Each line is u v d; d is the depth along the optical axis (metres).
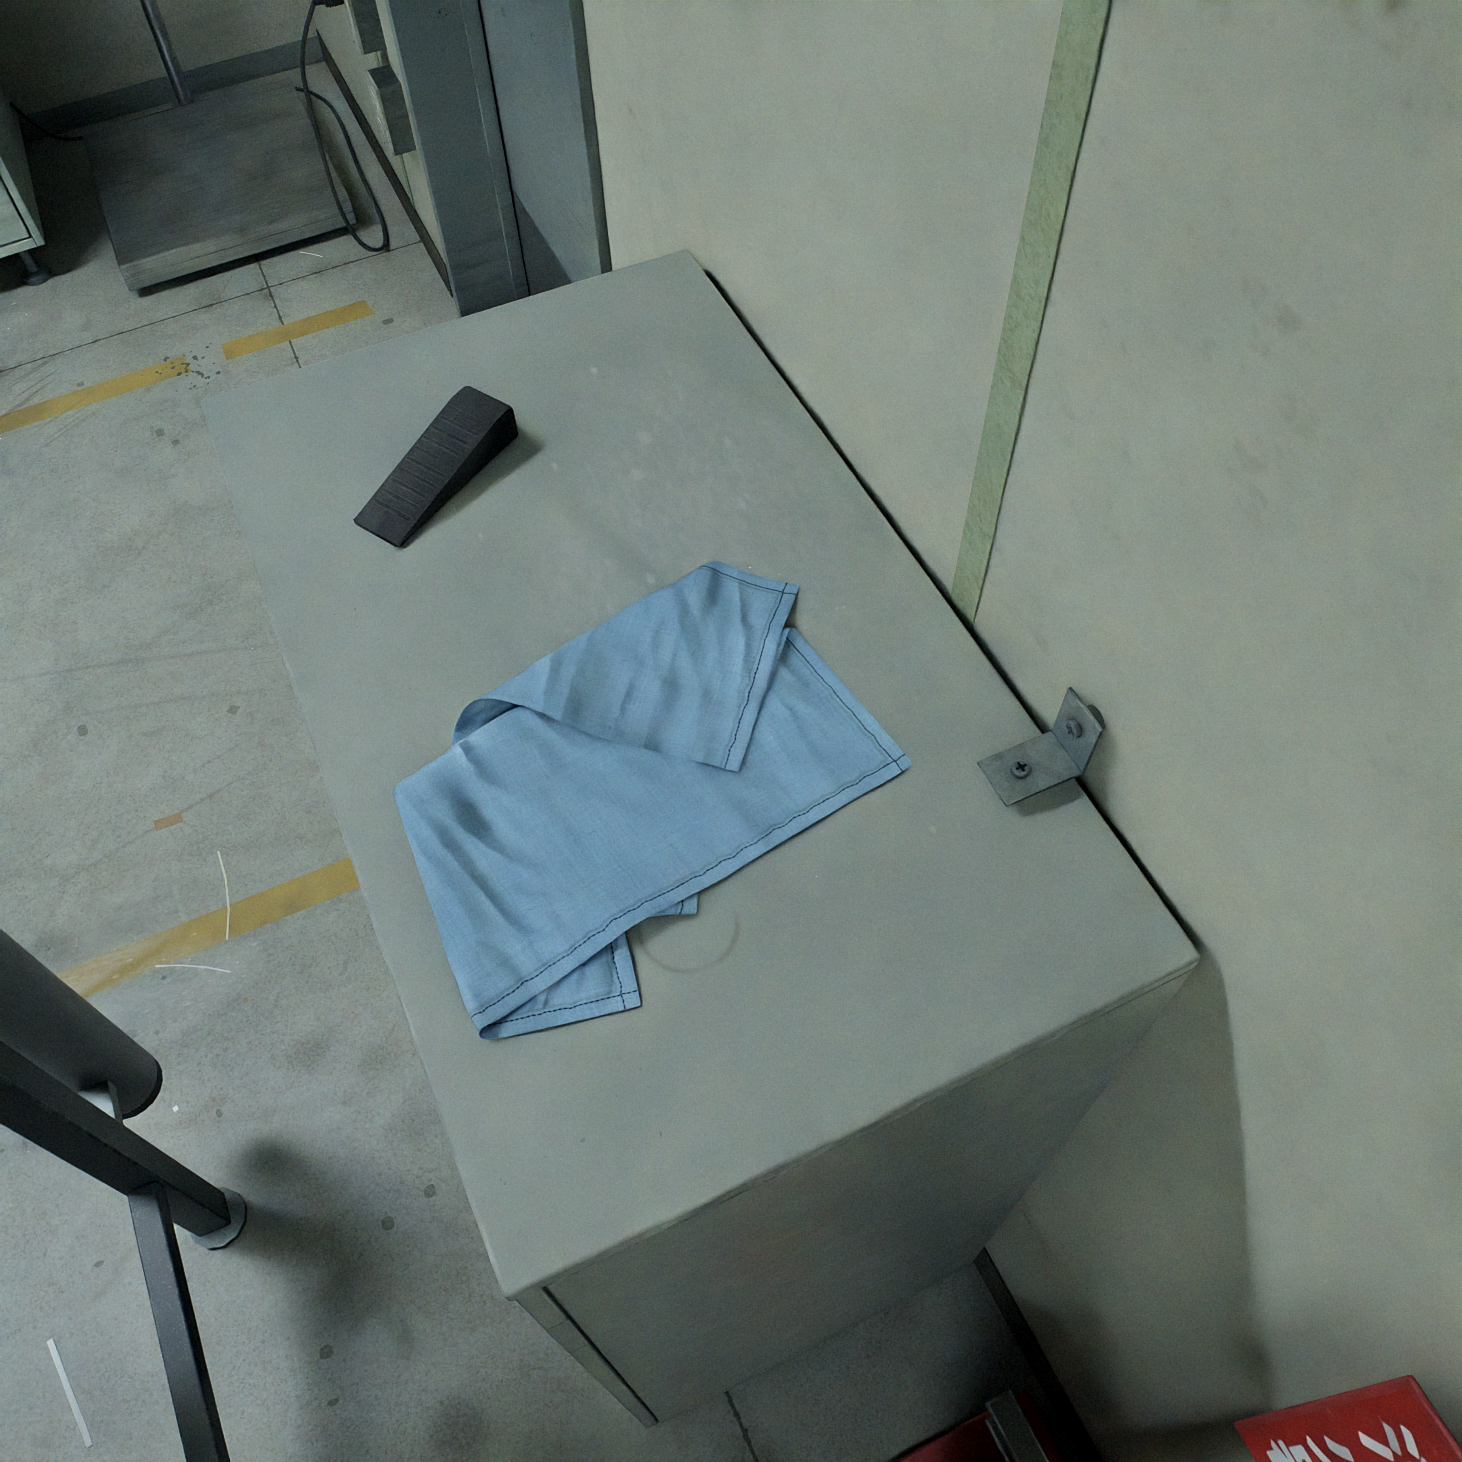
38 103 2.618
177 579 1.965
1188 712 0.608
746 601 0.785
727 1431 1.306
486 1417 1.316
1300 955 0.595
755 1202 0.637
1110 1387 1.113
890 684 0.755
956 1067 0.626
